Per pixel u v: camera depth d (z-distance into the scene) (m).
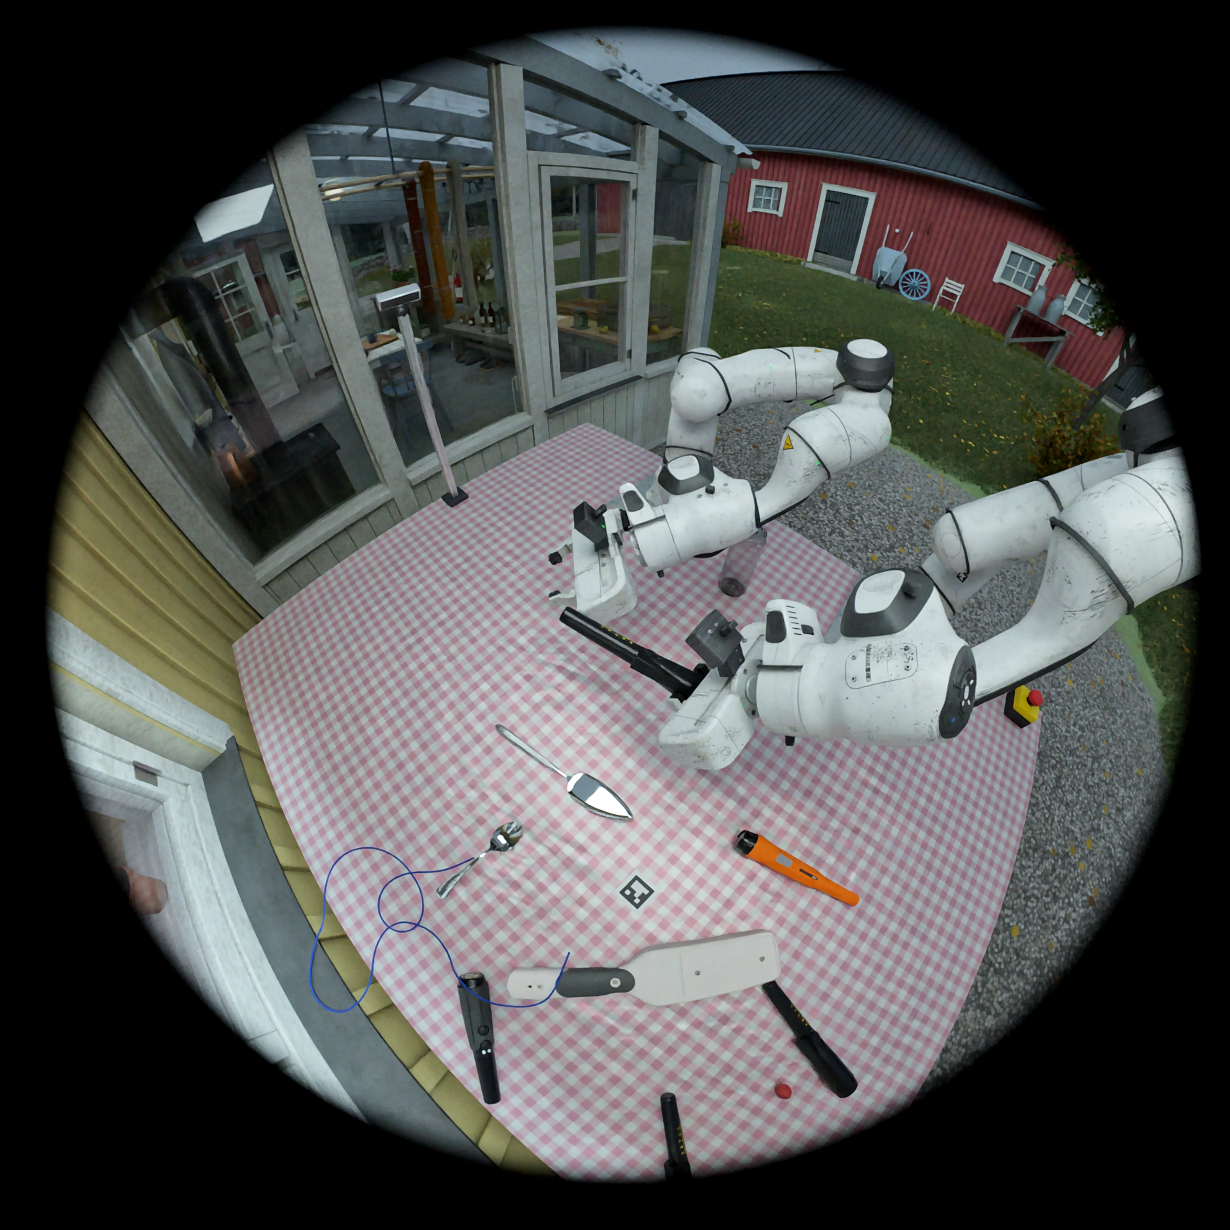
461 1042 0.335
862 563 2.030
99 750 0.289
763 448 2.714
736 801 0.580
